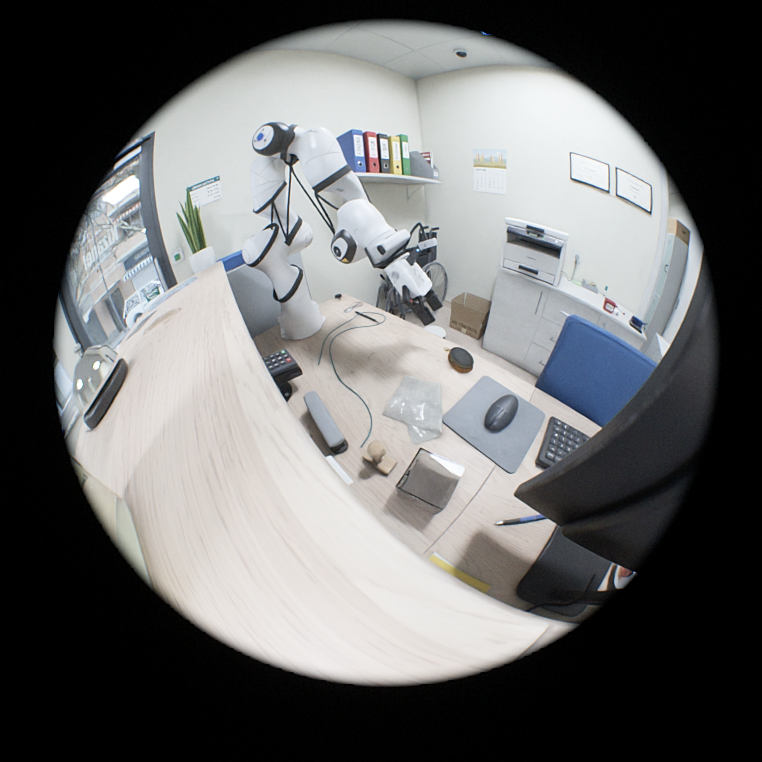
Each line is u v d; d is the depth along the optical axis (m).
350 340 0.662
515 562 0.168
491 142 0.904
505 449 0.343
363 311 0.804
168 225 0.502
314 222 1.164
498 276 1.255
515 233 0.971
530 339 1.286
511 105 0.517
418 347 0.612
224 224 0.765
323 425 0.371
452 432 0.395
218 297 0.165
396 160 0.993
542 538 0.185
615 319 0.697
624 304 0.801
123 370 0.072
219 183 0.598
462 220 1.579
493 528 0.232
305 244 0.575
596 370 0.331
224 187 0.637
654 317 0.941
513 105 0.507
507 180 1.058
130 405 0.054
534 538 0.192
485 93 0.542
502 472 0.311
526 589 0.111
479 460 0.339
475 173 1.197
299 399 0.486
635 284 0.655
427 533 0.247
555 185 0.802
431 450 0.370
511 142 0.796
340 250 0.470
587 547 0.073
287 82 0.337
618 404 0.291
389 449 0.379
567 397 0.417
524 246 1.031
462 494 0.293
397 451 0.374
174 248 0.599
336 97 0.614
